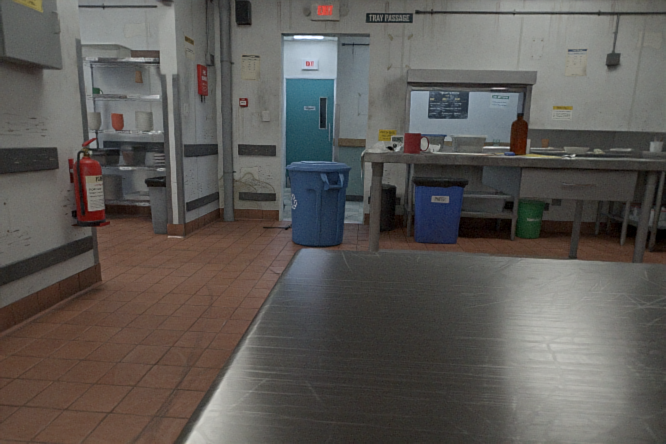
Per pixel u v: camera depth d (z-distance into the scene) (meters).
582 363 0.110
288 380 0.099
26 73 2.111
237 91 4.741
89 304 2.407
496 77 4.355
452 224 4.011
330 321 0.132
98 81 4.835
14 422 1.414
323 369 0.104
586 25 4.358
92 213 2.444
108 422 1.427
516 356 0.113
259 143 4.831
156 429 1.399
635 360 0.112
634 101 4.456
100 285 2.718
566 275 0.184
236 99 4.759
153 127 4.887
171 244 3.783
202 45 4.318
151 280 2.832
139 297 2.530
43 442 1.329
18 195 2.091
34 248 2.207
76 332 2.065
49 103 2.272
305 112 8.057
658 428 0.085
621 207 4.669
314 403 0.090
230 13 4.592
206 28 4.406
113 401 1.539
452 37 4.473
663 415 0.089
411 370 0.105
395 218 4.866
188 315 2.294
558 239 4.388
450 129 6.427
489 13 4.404
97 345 1.942
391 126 4.689
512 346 0.118
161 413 1.481
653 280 0.181
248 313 2.341
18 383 1.635
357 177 6.657
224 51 4.548
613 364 0.110
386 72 4.587
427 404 0.091
